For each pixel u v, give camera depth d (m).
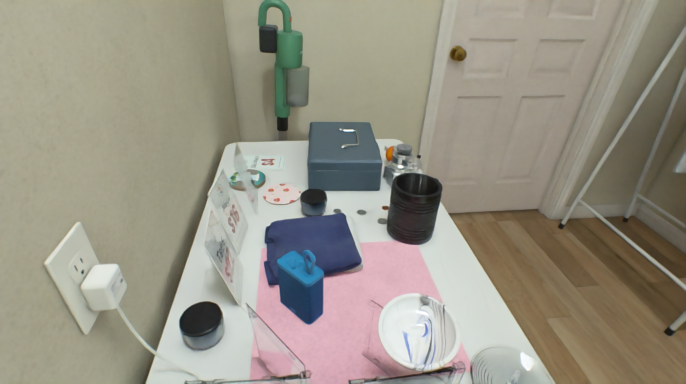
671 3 1.556
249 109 1.591
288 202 0.920
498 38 1.634
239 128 1.633
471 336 0.607
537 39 1.657
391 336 0.451
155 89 0.664
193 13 0.946
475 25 1.591
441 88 1.643
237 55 1.464
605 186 2.085
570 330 1.502
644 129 1.899
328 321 0.622
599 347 1.438
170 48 0.755
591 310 1.593
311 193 0.884
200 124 0.970
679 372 1.358
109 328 0.473
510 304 1.609
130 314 0.532
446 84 1.723
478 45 1.647
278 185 0.988
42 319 0.352
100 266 0.424
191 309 0.584
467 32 1.603
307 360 0.560
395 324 0.463
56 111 0.385
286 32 1.223
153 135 0.646
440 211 0.913
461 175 2.028
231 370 0.545
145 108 0.616
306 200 0.858
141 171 0.590
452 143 1.912
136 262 0.558
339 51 1.502
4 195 0.312
